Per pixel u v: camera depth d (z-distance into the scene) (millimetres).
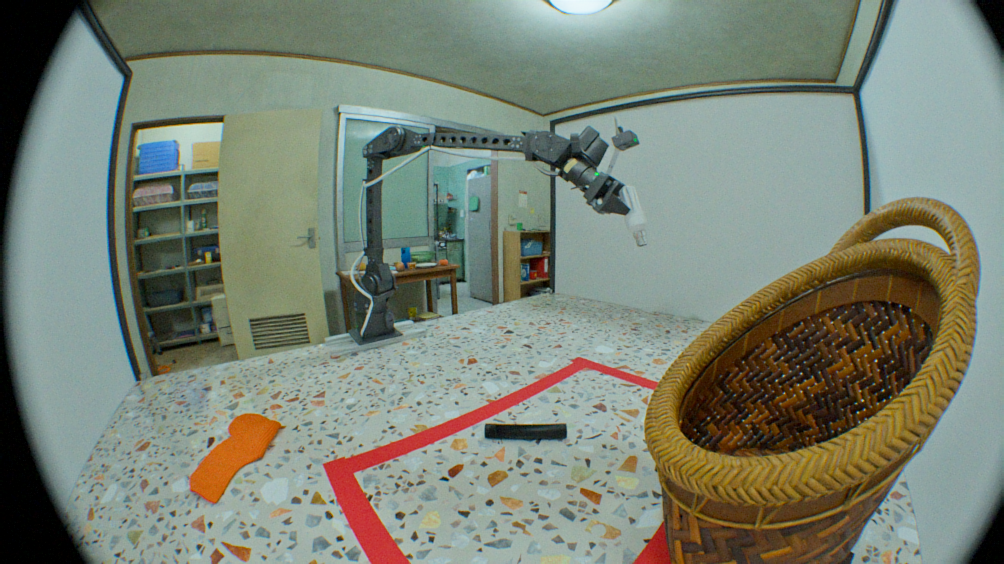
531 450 420
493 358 755
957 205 128
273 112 1550
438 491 327
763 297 301
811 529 99
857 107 474
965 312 53
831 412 234
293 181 1757
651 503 297
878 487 71
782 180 736
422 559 221
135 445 179
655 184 1070
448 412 515
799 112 639
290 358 659
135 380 324
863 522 82
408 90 2495
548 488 341
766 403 315
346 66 1996
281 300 1823
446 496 320
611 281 1268
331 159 2113
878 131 386
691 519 179
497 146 641
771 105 703
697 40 1721
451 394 578
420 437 437
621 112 1112
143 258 1571
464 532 266
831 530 90
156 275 1560
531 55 2289
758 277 842
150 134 1378
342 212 2227
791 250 749
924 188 219
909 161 260
